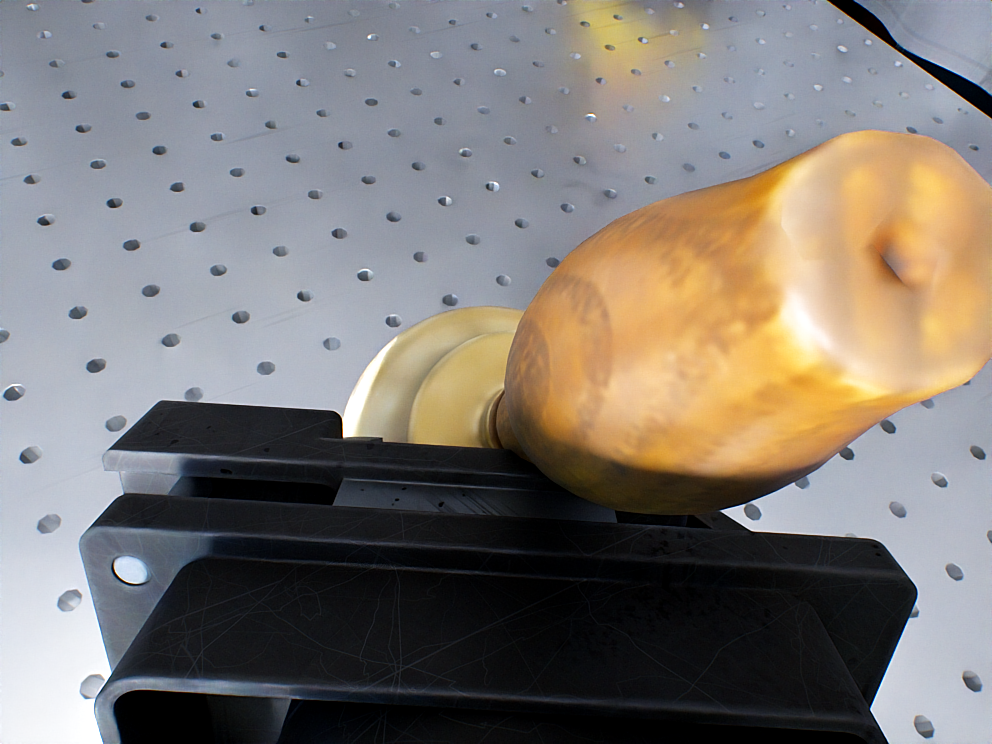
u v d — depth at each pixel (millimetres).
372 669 70
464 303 264
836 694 70
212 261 259
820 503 235
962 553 232
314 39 350
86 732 170
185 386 228
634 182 320
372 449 102
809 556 84
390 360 178
